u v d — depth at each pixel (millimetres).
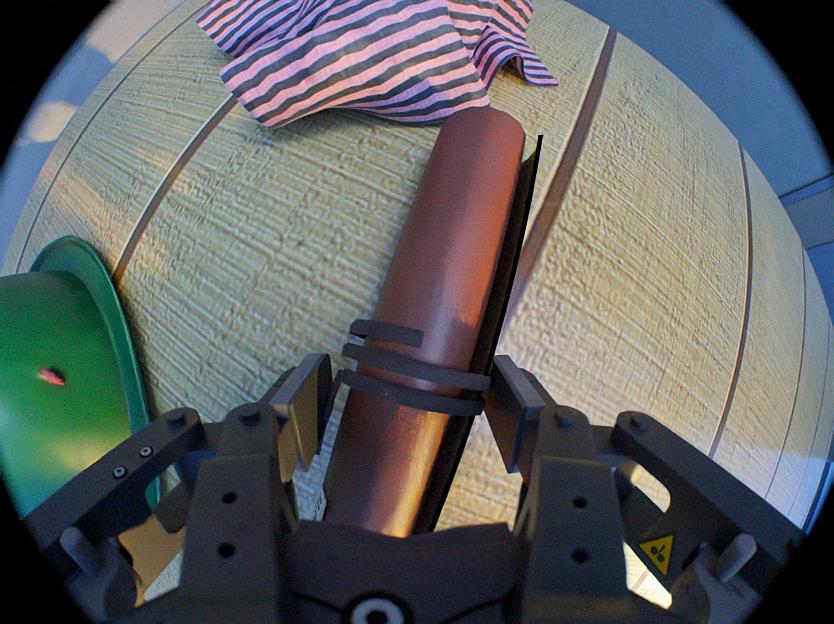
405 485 79
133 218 123
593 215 140
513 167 95
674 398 135
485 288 90
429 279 84
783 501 140
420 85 109
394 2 76
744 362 143
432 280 84
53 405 68
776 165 559
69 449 71
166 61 135
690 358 138
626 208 143
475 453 125
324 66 86
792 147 421
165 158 128
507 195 93
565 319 134
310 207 130
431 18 83
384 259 130
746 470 137
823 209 429
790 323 156
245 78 82
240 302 124
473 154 89
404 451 79
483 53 126
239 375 122
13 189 130
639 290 138
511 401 76
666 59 616
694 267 144
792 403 149
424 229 89
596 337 134
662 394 134
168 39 137
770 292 154
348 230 130
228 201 128
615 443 56
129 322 118
